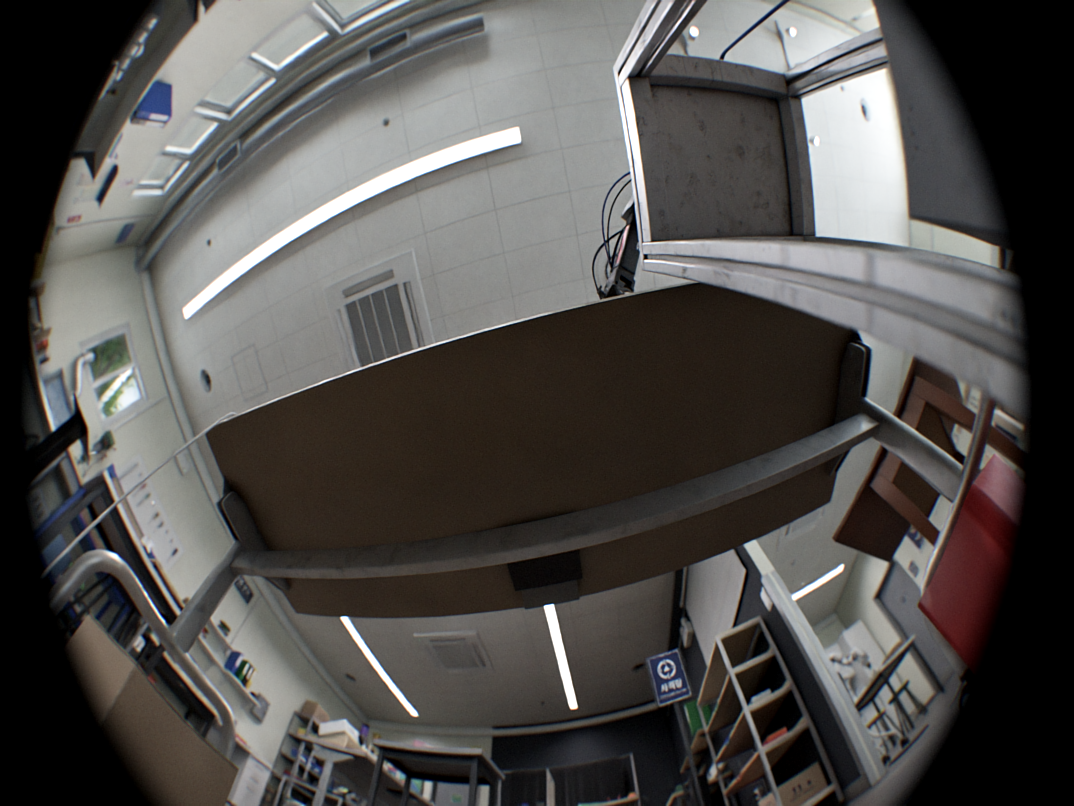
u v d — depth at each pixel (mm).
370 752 1823
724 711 1590
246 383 2827
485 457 654
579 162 2267
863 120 1805
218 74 1185
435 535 719
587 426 632
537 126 2180
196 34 754
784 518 720
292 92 1891
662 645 4038
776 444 648
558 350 587
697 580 2767
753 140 426
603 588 772
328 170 2233
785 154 427
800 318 555
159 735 133
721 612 2213
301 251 2440
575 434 638
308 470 674
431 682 4363
